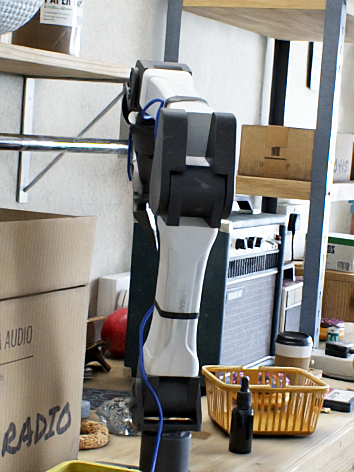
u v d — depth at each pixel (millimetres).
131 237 2495
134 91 1589
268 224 2159
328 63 2357
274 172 2489
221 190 1389
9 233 1311
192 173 1388
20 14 1630
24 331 1371
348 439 1856
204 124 1415
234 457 1641
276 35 3004
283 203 3388
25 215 1545
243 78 2996
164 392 1460
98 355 2159
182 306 1428
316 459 1699
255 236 2127
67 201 2225
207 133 1420
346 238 3207
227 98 2911
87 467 1260
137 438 1704
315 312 2396
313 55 3453
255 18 2620
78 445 1521
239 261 2067
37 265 1378
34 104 2080
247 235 2095
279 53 3148
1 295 1318
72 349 1480
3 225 1297
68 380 1479
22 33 1748
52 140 1751
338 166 2586
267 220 2150
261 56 3099
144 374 1451
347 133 2614
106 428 1685
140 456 1470
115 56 2343
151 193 1419
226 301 2020
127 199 2459
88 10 2223
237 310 2083
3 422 1349
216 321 1994
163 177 1372
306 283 2401
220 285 1988
